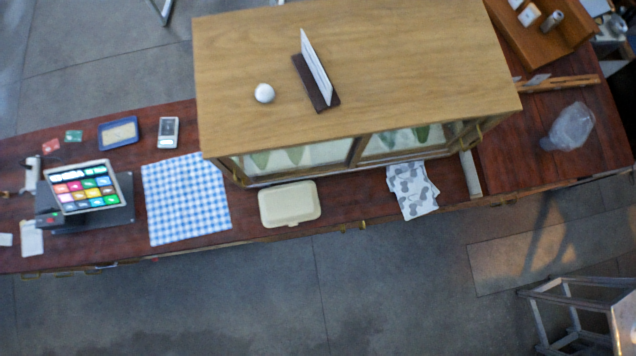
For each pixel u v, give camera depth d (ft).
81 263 3.958
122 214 4.084
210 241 4.038
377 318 6.662
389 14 2.946
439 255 6.947
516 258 6.927
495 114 2.774
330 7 2.958
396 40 2.884
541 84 3.917
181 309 6.677
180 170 4.201
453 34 2.906
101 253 3.991
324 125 2.701
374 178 4.223
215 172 4.227
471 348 6.514
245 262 6.901
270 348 6.523
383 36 2.892
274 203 3.886
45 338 6.464
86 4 8.404
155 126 4.371
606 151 3.847
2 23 8.375
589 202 7.206
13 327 6.482
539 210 7.164
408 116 2.721
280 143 2.665
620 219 7.111
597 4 4.180
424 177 4.136
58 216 3.663
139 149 4.298
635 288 4.201
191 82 7.824
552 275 6.741
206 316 6.652
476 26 2.931
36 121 7.612
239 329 6.601
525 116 3.938
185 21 8.221
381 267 6.890
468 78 2.806
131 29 8.183
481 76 2.812
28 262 3.946
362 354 6.503
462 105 2.748
